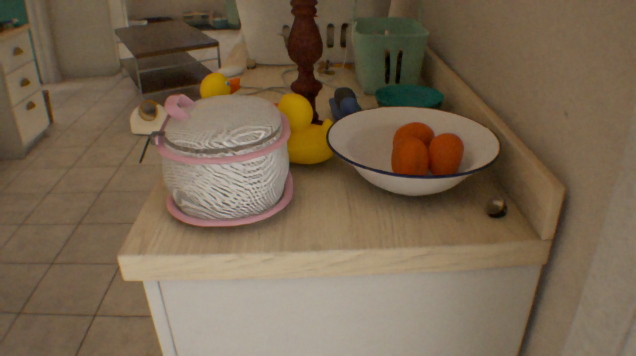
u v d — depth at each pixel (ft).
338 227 1.655
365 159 1.970
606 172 1.300
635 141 1.097
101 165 8.919
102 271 6.097
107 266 6.192
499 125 1.921
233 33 19.655
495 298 1.684
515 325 1.751
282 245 1.569
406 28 3.178
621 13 1.183
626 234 1.145
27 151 9.538
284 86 3.042
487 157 1.736
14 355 4.749
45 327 5.156
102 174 8.585
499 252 1.560
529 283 1.661
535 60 1.723
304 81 2.238
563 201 1.557
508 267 1.623
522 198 1.690
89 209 7.507
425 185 1.662
